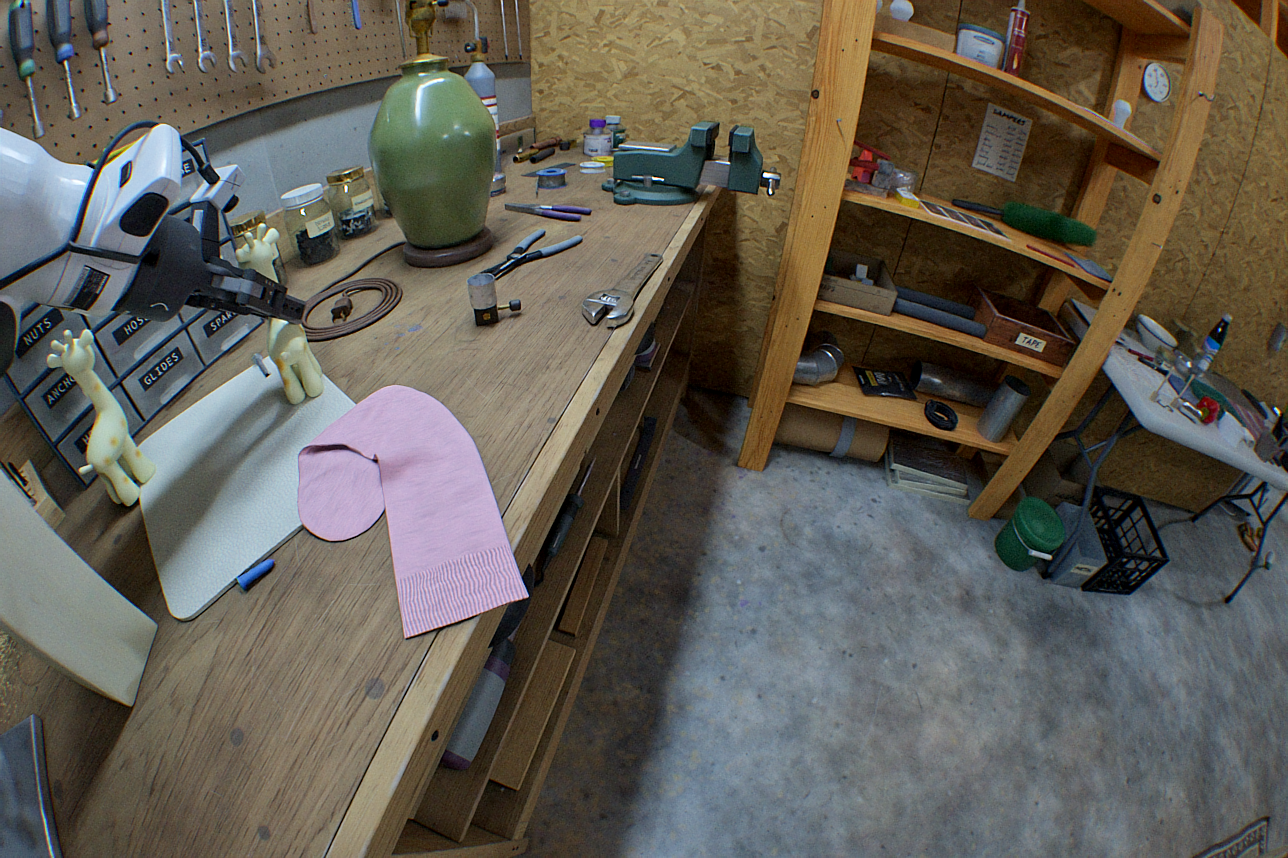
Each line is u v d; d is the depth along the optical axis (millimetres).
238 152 483
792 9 894
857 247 1295
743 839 749
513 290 531
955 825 700
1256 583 938
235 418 350
